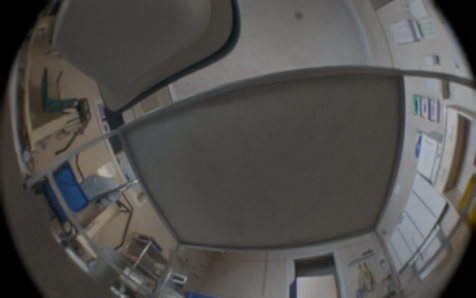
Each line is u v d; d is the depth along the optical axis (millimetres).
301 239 966
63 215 410
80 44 207
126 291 1164
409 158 1307
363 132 606
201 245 1195
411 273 665
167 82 463
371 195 729
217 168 832
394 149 587
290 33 1851
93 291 192
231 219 980
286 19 1750
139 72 450
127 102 516
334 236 914
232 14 337
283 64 2097
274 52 2040
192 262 2744
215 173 848
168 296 1527
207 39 389
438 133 613
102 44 267
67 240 357
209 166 836
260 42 2007
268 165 772
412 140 1195
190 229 1127
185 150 823
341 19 1500
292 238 973
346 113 594
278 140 711
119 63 375
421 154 844
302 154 716
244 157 777
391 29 755
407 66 874
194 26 344
